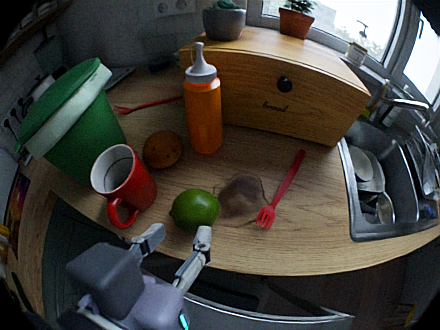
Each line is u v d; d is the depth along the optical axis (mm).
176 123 348
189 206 190
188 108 215
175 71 492
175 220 194
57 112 112
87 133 181
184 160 296
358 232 215
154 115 364
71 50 412
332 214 242
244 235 229
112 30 382
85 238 413
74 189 251
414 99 296
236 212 247
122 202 186
